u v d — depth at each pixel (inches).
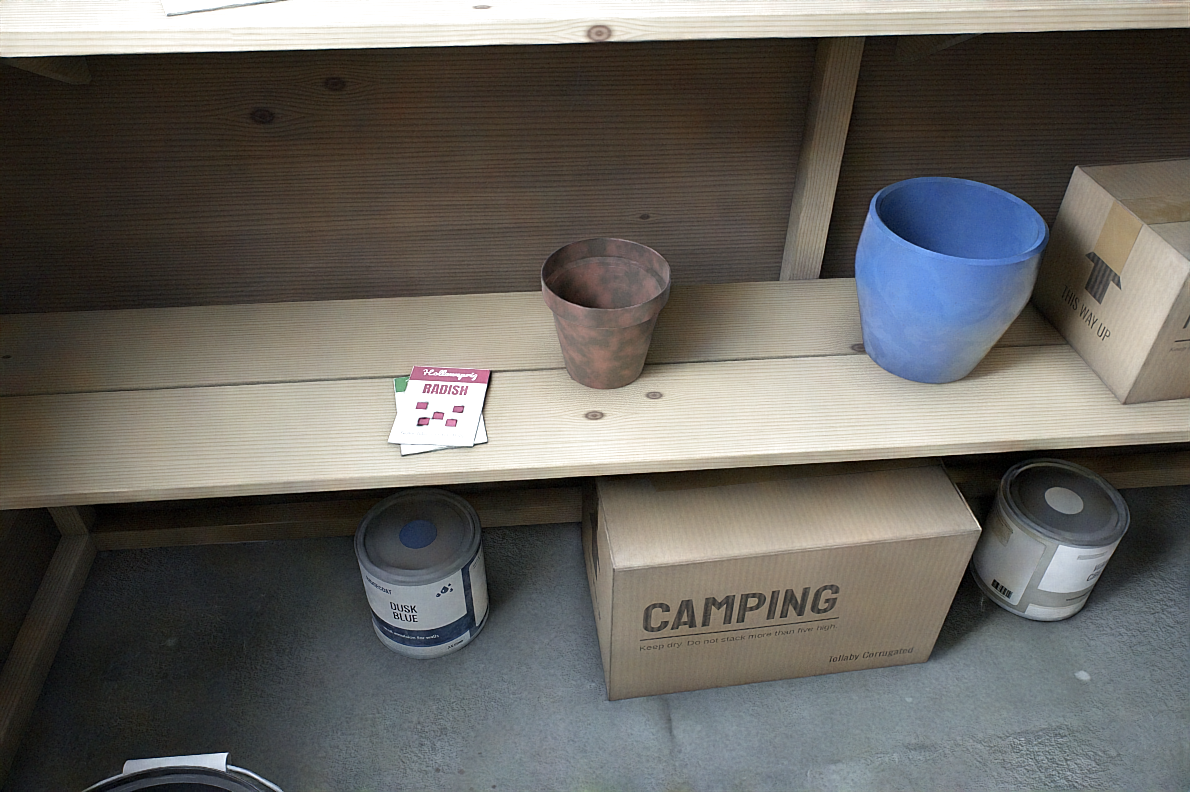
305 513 53.41
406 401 37.63
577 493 54.74
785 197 43.81
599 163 41.86
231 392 38.35
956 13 25.38
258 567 52.35
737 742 44.59
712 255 45.56
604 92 39.74
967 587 51.64
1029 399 38.36
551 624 49.60
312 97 38.79
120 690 46.46
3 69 36.99
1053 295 41.85
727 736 44.82
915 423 37.21
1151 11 25.82
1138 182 38.54
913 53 36.34
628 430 36.78
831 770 43.56
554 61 38.69
